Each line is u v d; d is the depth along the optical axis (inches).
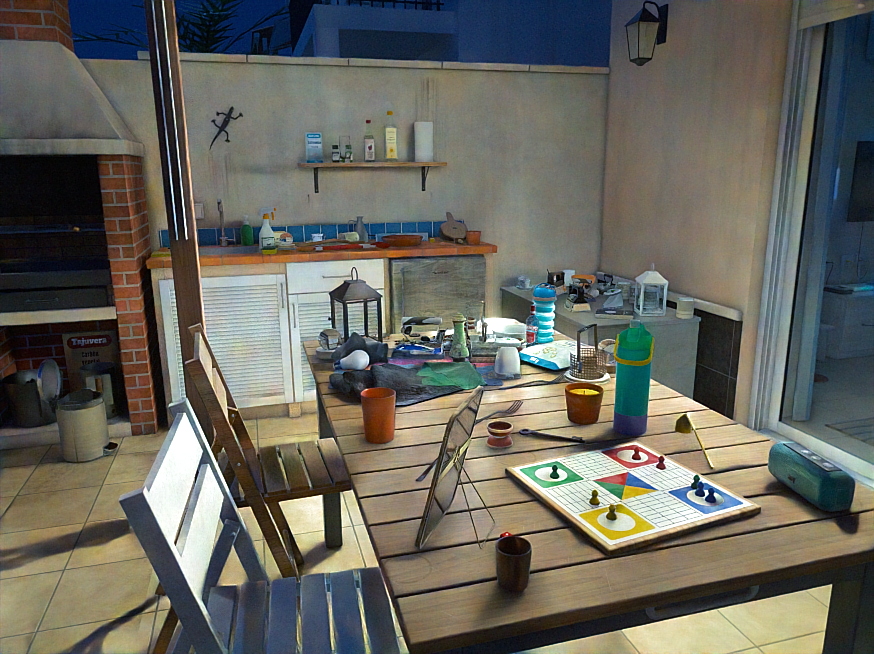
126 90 141.48
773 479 49.57
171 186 92.52
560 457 52.61
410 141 160.29
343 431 59.58
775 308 128.79
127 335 130.42
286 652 47.73
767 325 129.75
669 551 40.42
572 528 43.11
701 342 142.24
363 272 140.45
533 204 172.61
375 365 72.97
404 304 142.80
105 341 144.14
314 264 137.26
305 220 157.74
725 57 129.27
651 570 38.53
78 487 113.34
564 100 168.54
